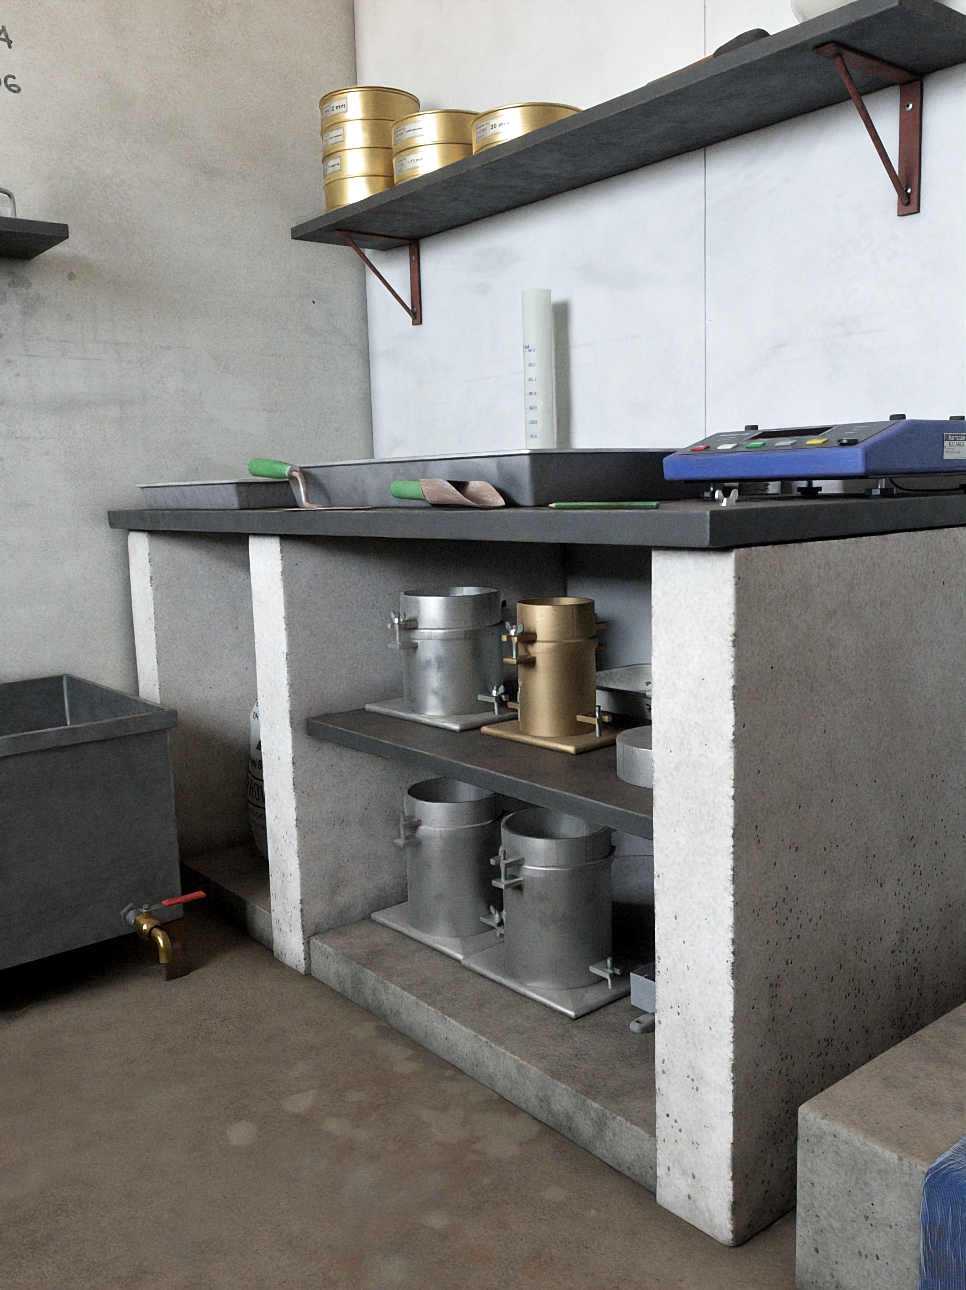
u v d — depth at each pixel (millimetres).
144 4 2177
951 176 1470
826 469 1227
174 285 2268
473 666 1721
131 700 1924
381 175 2180
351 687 1850
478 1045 1492
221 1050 1612
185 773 2246
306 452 2497
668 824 1158
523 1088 1425
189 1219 1239
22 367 2096
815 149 1622
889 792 1270
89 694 2089
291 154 2405
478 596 1711
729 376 1788
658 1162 1229
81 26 2106
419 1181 1294
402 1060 1568
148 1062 1584
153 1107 1468
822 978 1218
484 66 2157
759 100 1560
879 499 1208
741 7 1691
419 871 1795
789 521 1101
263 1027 1677
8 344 2077
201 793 2273
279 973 1862
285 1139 1386
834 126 1594
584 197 1991
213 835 2297
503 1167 1316
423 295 2392
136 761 1773
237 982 1833
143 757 1780
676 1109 1196
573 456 1371
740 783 1091
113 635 2256
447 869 1771
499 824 1803
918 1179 977
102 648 2244
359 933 1844
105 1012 1742
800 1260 1092
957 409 1501
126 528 2133
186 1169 1331
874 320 1580
